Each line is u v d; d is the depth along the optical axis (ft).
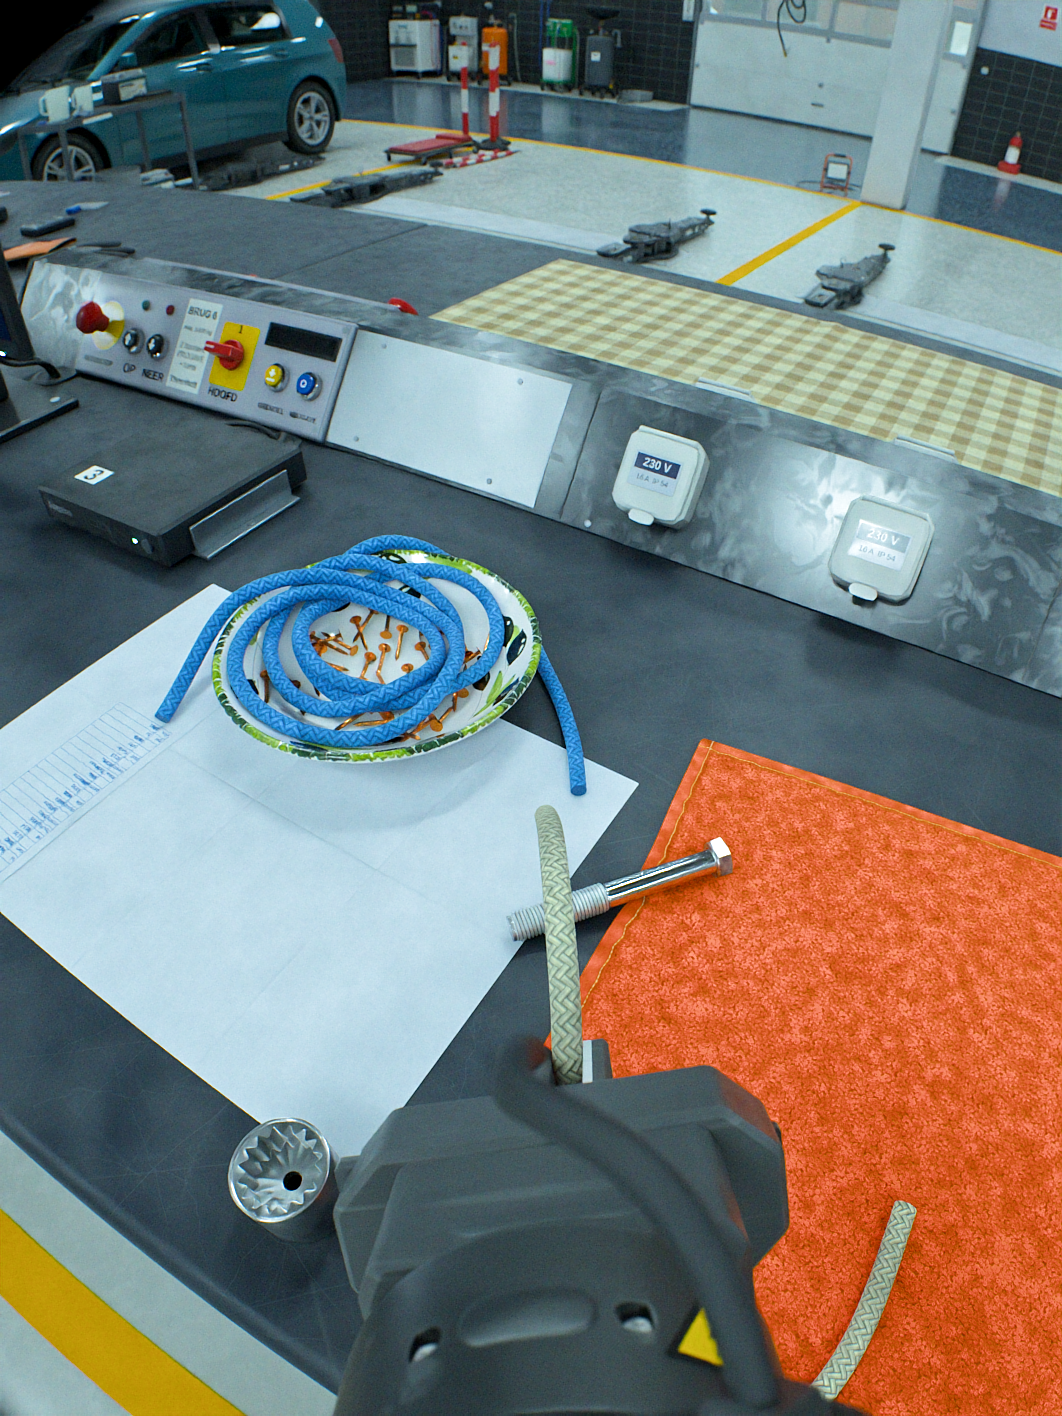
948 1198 1.248
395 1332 0.415
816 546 2.313
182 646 1.999
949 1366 1.078
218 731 1.813
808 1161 1.276
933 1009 1.480
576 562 2.396
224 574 2.220
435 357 2.614
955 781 1.909
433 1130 0.674
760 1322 0.240
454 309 3.804
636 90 36.165
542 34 36.469
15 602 2.072
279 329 2.752
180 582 2.181
